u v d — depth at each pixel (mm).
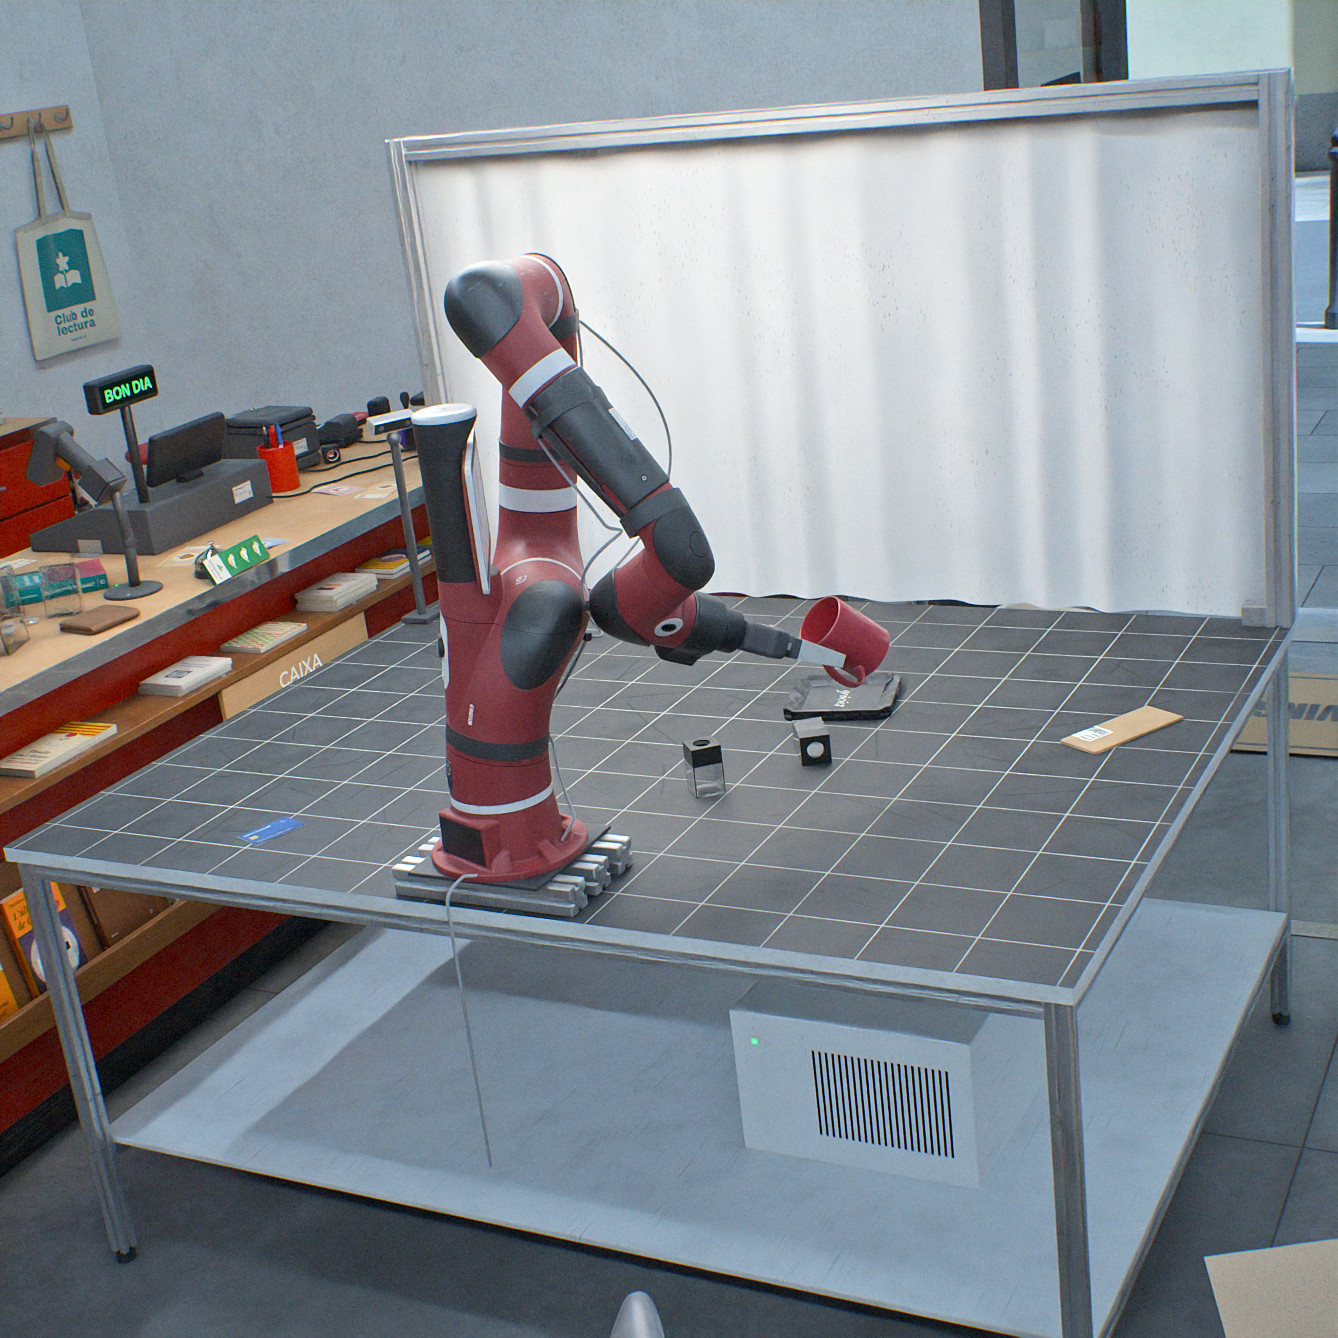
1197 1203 3099
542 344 2458
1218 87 3068
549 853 2621
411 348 6171
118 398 3936
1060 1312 2544
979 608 3582
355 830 2928
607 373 3798
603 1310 3009
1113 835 2632
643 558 2500
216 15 6054
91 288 6323
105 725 3558
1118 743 2916
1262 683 3124
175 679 3740
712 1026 3328
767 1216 2807
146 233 6457
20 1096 3554
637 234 3651
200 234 6366
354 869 2796
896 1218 2770
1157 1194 2757
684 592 2500
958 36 5116
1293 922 3911
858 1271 2668
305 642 4014
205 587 3750
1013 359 3428
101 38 6266
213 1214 3365
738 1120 3048
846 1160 2899
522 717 2552
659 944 2511
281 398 6454
